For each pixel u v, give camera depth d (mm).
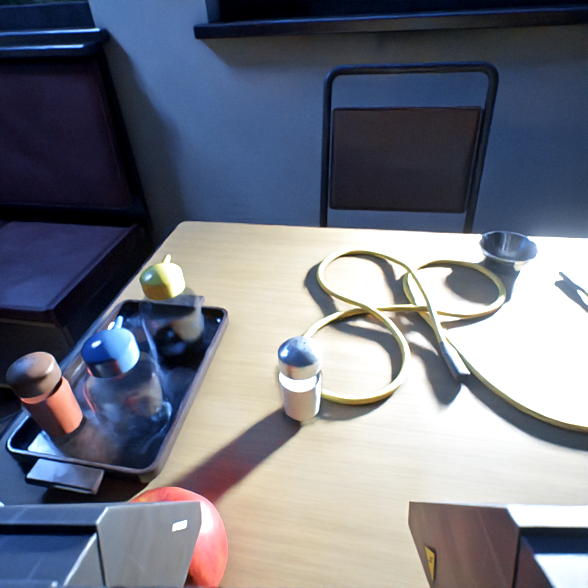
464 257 544
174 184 1258
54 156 1174
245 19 1015
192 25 988
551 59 894
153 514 115
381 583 257
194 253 586
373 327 445
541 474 307
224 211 1281
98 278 1115
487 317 448
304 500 300
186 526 147
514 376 382
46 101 1092
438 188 899
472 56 918
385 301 479
